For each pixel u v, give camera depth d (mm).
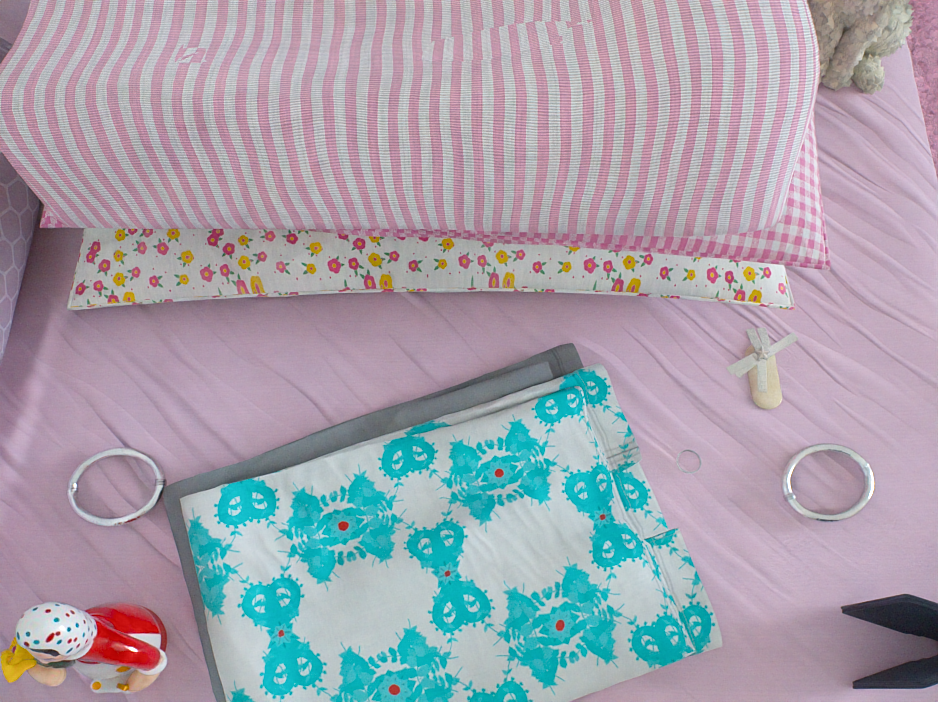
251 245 645
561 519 642
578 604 617
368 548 630
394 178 498
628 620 614
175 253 659
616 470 664
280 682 584
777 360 707
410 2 532
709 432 683
